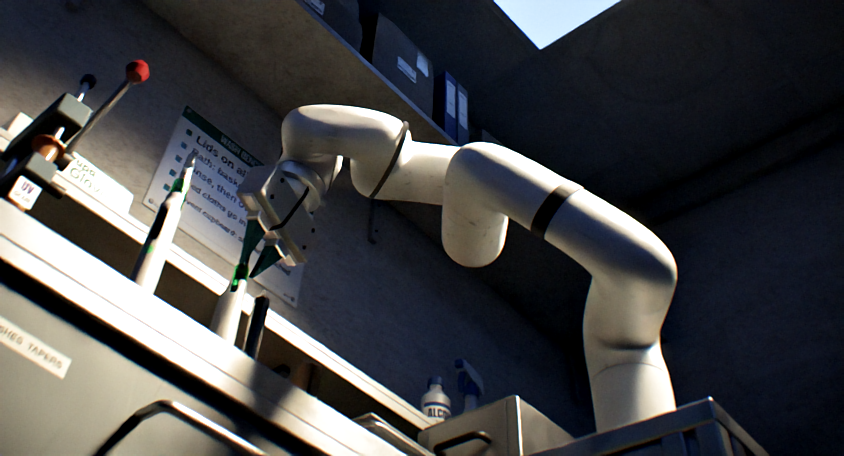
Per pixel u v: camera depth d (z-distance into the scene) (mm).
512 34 2574
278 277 1710
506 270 2328
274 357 1290
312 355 1281
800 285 2363
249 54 1914
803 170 2613
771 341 2316
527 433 1160
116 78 1657
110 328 637
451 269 2275
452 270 2276
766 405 2205
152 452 613
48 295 616
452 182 887
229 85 1932
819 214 2468
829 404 2087
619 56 2590
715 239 2690
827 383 2125
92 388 604
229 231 1669
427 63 2244
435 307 2113
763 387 2244
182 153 1683
